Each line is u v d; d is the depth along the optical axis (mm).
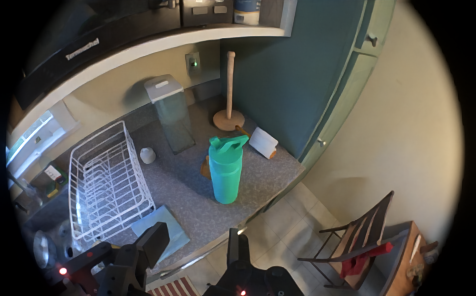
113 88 478
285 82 477
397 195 652
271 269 63
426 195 426
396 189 655
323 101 394
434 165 360
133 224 373
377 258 872
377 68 527
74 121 407
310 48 338
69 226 463
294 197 1449
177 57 578
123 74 471
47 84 102
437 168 340
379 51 407
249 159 593
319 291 853
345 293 783
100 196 441
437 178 342
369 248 412
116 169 523
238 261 70
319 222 1280
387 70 479
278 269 61
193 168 555
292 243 1166
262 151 581
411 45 274
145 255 75
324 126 461
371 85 610
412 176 525
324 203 1371
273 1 304
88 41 121
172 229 404
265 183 533
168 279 911
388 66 462
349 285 567
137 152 583
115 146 568
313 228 1246
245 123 718
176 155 586
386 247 539
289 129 569
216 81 784
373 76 572
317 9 247
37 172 326
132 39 173
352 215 1089
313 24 285
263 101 616
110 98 494
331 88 352
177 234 397
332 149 1068
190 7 188
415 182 507
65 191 419
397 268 362
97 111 482
